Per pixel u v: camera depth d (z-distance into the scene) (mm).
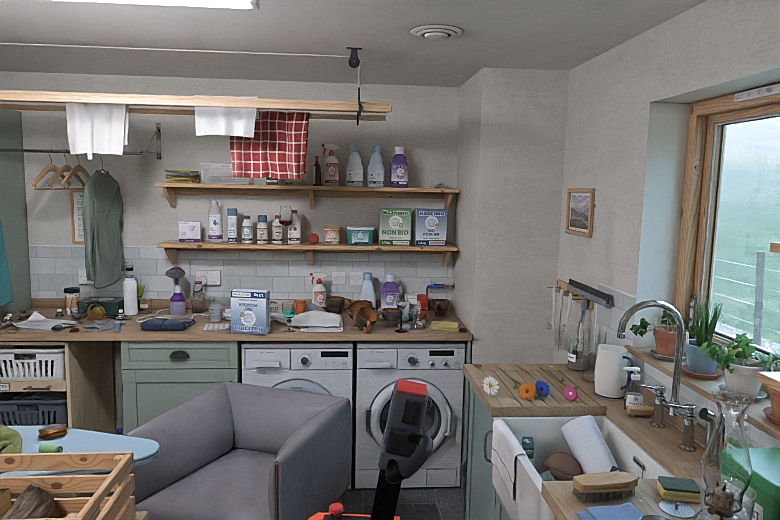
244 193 3633
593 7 2021
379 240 3602
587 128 2858
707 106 2175
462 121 3581
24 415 3139
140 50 2831
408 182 3725
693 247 2307
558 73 3099
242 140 2851
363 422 3269
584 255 2877
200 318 3434
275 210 3680
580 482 1534
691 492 1541
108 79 3508
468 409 3326
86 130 2719
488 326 3238
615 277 2548
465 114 3494
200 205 3640
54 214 3577
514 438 2003
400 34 2433
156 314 3499
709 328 2003
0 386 3070
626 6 2003
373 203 3723
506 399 2273
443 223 3618
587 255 2842
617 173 2539
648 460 1908
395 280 3795
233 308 3099
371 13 2145
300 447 2255
